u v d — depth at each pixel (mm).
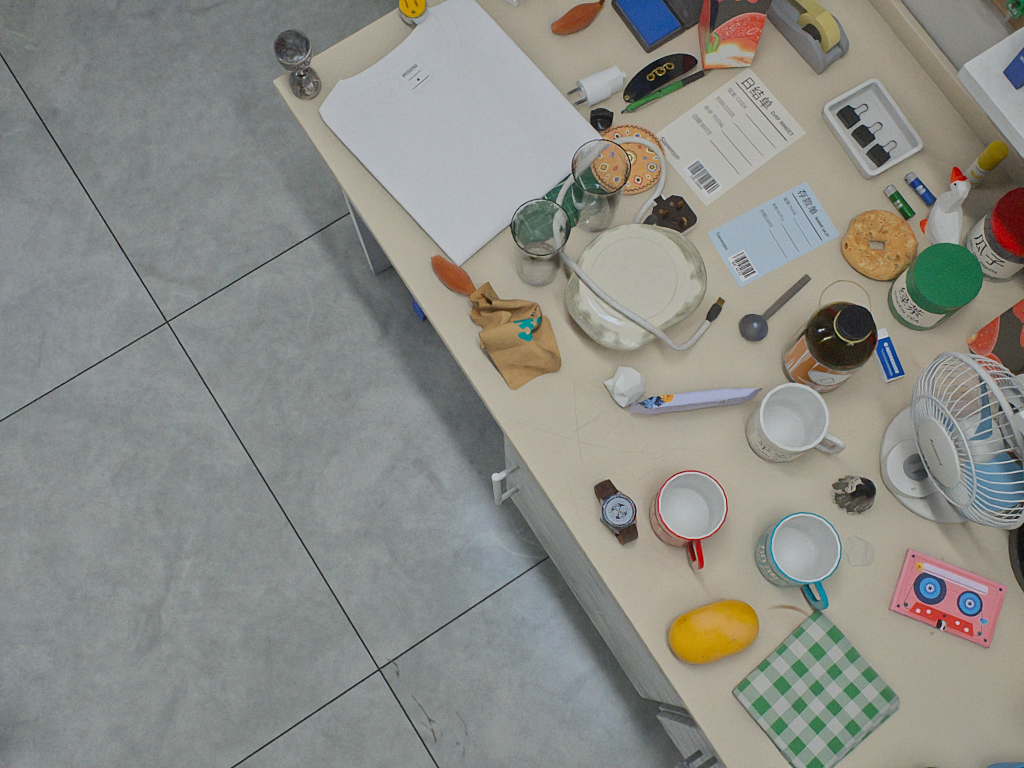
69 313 2353
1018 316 1358
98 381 2321
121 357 2332
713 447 1476
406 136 1551
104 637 2212
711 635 1371
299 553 2245
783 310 1516
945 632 1425
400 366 2326
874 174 1531
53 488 2275
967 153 1563
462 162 1540
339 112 1560
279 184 2413
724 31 1507
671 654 1420
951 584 1428
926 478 1430
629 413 1486
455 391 2315
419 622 2215
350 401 2311
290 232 2390
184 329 2345
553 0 1615
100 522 2260
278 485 2274
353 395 2314
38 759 2164
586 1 1615
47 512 2264
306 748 2166
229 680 2193
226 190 2410
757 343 1506
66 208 2402
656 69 1562
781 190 1553
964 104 1553
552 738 2168
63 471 2282
